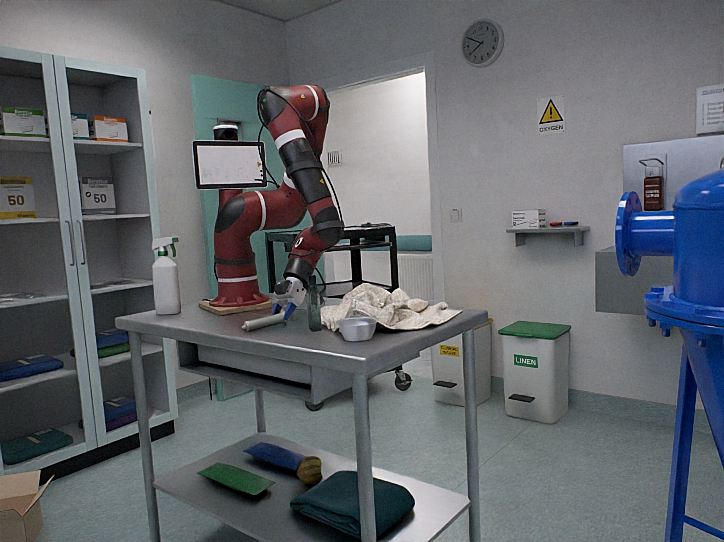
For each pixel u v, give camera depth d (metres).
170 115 3.431
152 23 3.322
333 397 3.515
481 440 2.760
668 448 2.560
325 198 1.573
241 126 3.576
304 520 1.661
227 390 3.559
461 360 3.180
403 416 3.132
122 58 3.185
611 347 2.947
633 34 2.701
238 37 3.817
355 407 1.268
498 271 3.303
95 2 3.058
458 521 2.072
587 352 3.030
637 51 2.699
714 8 2.486
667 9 2.600
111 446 2.803
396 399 3.413
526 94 3.068
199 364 1.839
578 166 2.940
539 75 3.010
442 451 2.663
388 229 3.406
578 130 2.918
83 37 3.013
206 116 3.383
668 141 2.646
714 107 2.514
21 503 2.181
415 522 1.617
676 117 2.630
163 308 1.888
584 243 2.969
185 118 3.513
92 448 2.670
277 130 1.575
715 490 2.183
